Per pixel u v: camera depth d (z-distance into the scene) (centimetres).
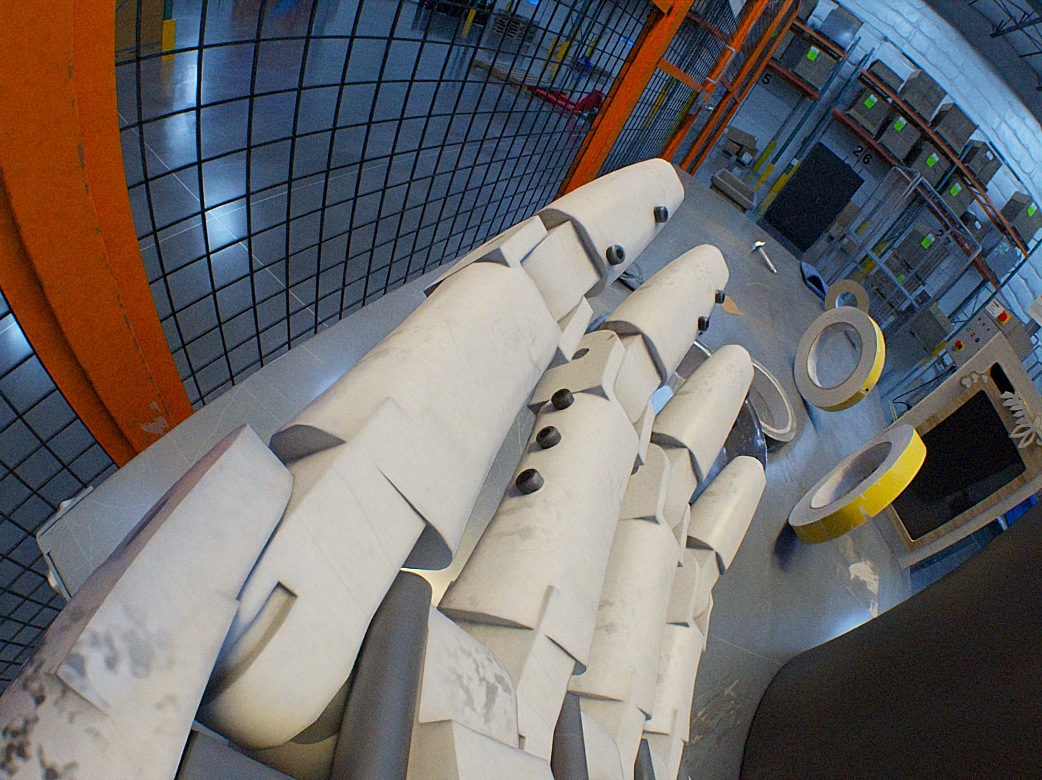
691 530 7.0
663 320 6.1
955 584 10.4
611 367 5.3
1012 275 591.8
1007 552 8.1
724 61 142.7
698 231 60.7
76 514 11.5
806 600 23.5
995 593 7.5
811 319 60.6
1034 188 487.8
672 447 6.6
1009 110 437.6
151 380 31.7
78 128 13.2
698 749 15.1
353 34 28.2
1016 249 615.2
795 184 505.1
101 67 12.4
